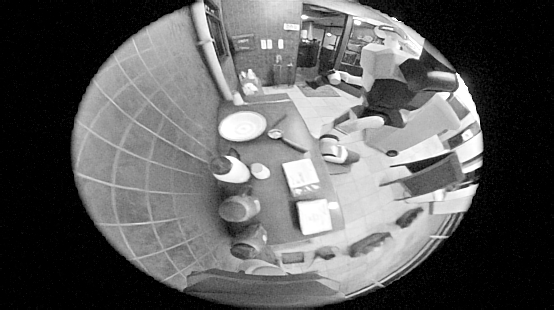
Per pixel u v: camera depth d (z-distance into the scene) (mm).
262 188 432
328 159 1015
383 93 255
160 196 146
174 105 241
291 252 776
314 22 1293
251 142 531
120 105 67
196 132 368
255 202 324
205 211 275
